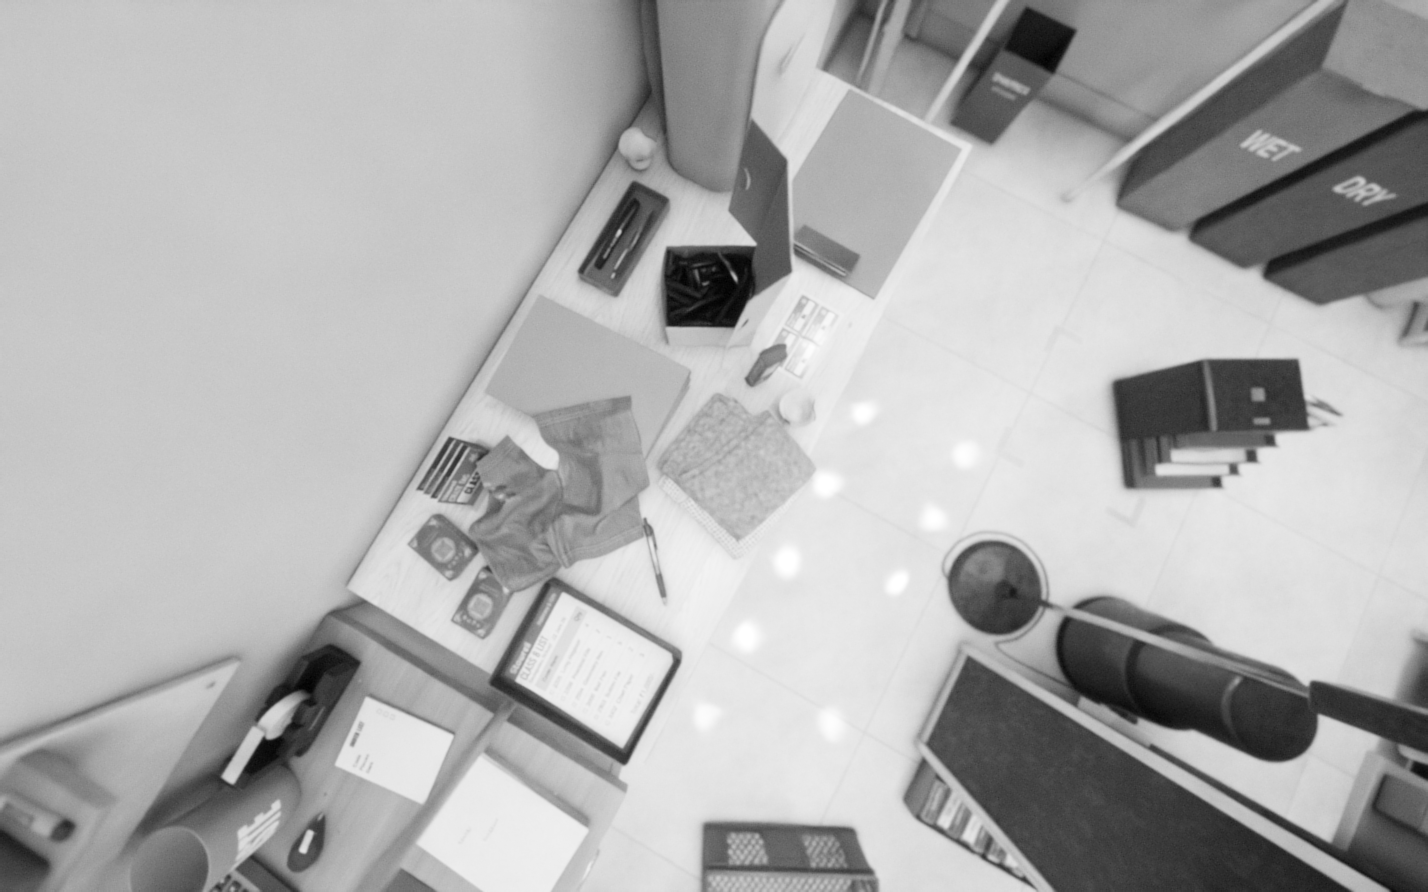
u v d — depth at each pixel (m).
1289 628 1.398
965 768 1.160
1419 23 1.028
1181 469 1.362
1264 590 1.410
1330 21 1.061
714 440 0.520
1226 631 1.397
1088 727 0.932
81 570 0.279
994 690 1.199
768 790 1.350
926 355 1.489
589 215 0.584
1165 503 1.438
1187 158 1.314
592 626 0.523
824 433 1.462
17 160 0.184
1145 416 1.366
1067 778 0.928
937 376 1.482
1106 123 1.554
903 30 1.336
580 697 0.515
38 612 0.270
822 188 0.585
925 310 1.505
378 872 0.285
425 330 0.447
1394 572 1.415
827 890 1.316
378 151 0.316
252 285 0.286
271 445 0.356
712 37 0.388
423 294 0.420
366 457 0.461
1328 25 1.061
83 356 0.232
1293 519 1.433
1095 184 1.551
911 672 1.385
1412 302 1.507
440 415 0.542
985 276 1.517
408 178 0.347
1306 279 1.449
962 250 1.527
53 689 0.300
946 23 1.526
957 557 1.411
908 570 1.417
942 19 1.521
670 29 0.402
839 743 1.364
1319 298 1.484
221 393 0.302
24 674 0.280
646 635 0.511
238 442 0.330
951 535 1.428
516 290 0.555
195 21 0.209
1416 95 1.010
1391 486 1.443
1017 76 1.346
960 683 1.319
